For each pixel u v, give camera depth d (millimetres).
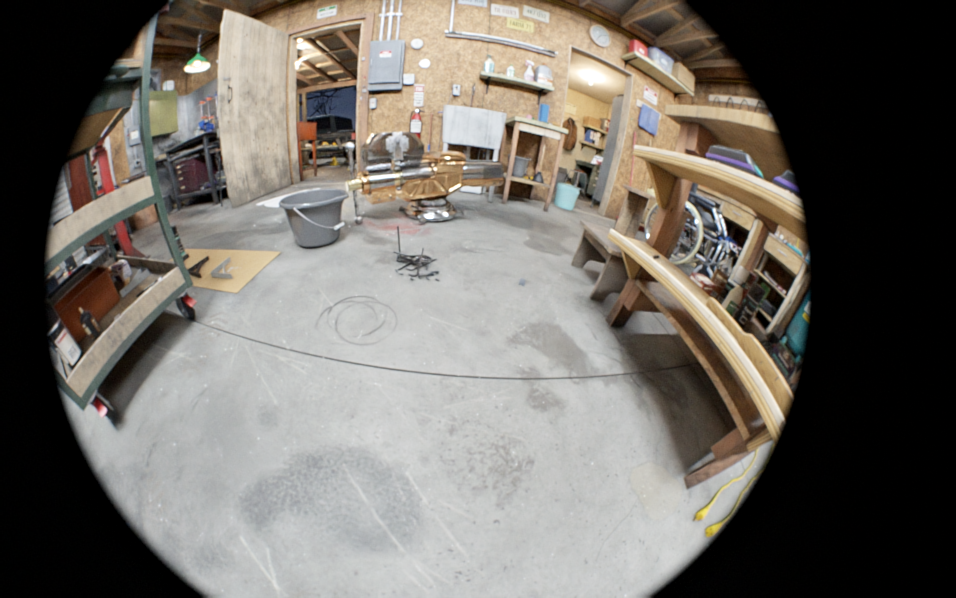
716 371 241
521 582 150
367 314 694
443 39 1563
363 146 1131
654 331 673
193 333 515
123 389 256
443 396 484
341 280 835
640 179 2092
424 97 1978
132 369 320
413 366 549
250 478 261
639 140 1811
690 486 174
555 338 649
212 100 1774
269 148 1970
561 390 493
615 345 619
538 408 455
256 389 428
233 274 807
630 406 425
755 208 133
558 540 206
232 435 320
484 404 469
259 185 1992
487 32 1461
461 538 235
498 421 433
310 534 210
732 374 218
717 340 187
